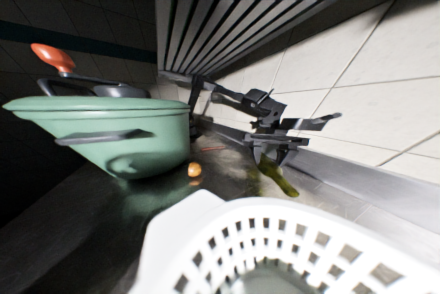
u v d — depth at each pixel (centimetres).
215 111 66.9
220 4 17.1
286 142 22.2
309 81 23.3
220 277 8.7
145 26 51.4
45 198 20.4
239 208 9.9
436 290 6.0
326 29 19.3
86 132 13.2
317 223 9.2
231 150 42.1
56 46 44.1
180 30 23.0
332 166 22.5
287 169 29.4
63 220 16.4
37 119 11.6
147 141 17.8
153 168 22.6
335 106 20.9
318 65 21.4
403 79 14.6
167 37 27.0
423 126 14.3
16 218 16.7
